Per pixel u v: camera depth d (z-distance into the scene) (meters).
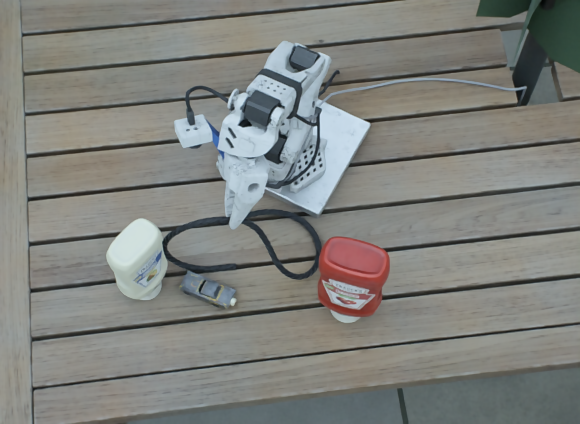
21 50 1.590
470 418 2.121
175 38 1.602
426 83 1.576
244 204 1.285
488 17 1.626
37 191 1.494
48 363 1.391
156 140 1.531
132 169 1.510
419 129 1.544
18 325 1.411
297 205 1.478
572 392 2.146
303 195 1.479
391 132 1.542
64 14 1.617
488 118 1.553
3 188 1.494
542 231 1.485
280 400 1.392
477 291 1.441
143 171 1.509
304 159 1.484
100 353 1.398
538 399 2.139
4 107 1.548
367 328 1.417
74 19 1.613
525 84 1.615
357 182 1.507
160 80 1.572
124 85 1.567
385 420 2.116
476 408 2.129
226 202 1.331
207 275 1.444
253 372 1.389
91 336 1.407
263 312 1.439
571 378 2.158
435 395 2.139
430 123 1.549
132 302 1.427
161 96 1.561
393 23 1.619
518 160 1.525
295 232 1.473
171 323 1.431
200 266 1.443
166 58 1.589
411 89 1.571
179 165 1.514
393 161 1.534
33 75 1.572
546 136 1.542
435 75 1.582
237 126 1.253
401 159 1.532
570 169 1.520
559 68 1.590
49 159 1.515
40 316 1.417
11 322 1.413
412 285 1.443
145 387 1.379
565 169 1.520
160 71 1.578
